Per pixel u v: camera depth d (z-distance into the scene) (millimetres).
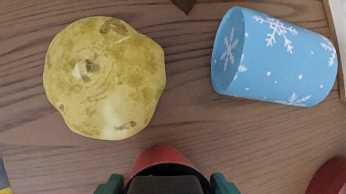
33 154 232
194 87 265
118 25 185
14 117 228
